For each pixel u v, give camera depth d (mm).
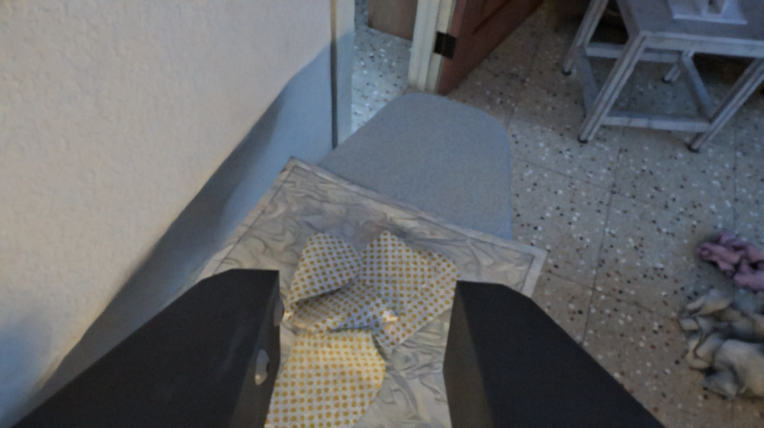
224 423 73
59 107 371
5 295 386
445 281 513
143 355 85
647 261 1598
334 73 858
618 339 1445
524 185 1735
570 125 1911
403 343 478
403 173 592
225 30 531
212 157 597
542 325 100
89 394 77
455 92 1969
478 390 87
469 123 645
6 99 331
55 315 444
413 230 548
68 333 468
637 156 1846
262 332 95
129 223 495
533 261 537
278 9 619
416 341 480
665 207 1724
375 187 578
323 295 490
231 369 83
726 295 1400
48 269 417
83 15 363
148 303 578
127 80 425
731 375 1326
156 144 491
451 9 1674
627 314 1491
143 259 539
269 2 593
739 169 1845
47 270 417
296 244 529
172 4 444
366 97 1920
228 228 703
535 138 1861
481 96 1966
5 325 396
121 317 538
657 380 1387
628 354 1422
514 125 1891
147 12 419
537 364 90
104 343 526
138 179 484
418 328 484
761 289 1498
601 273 1562
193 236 620
